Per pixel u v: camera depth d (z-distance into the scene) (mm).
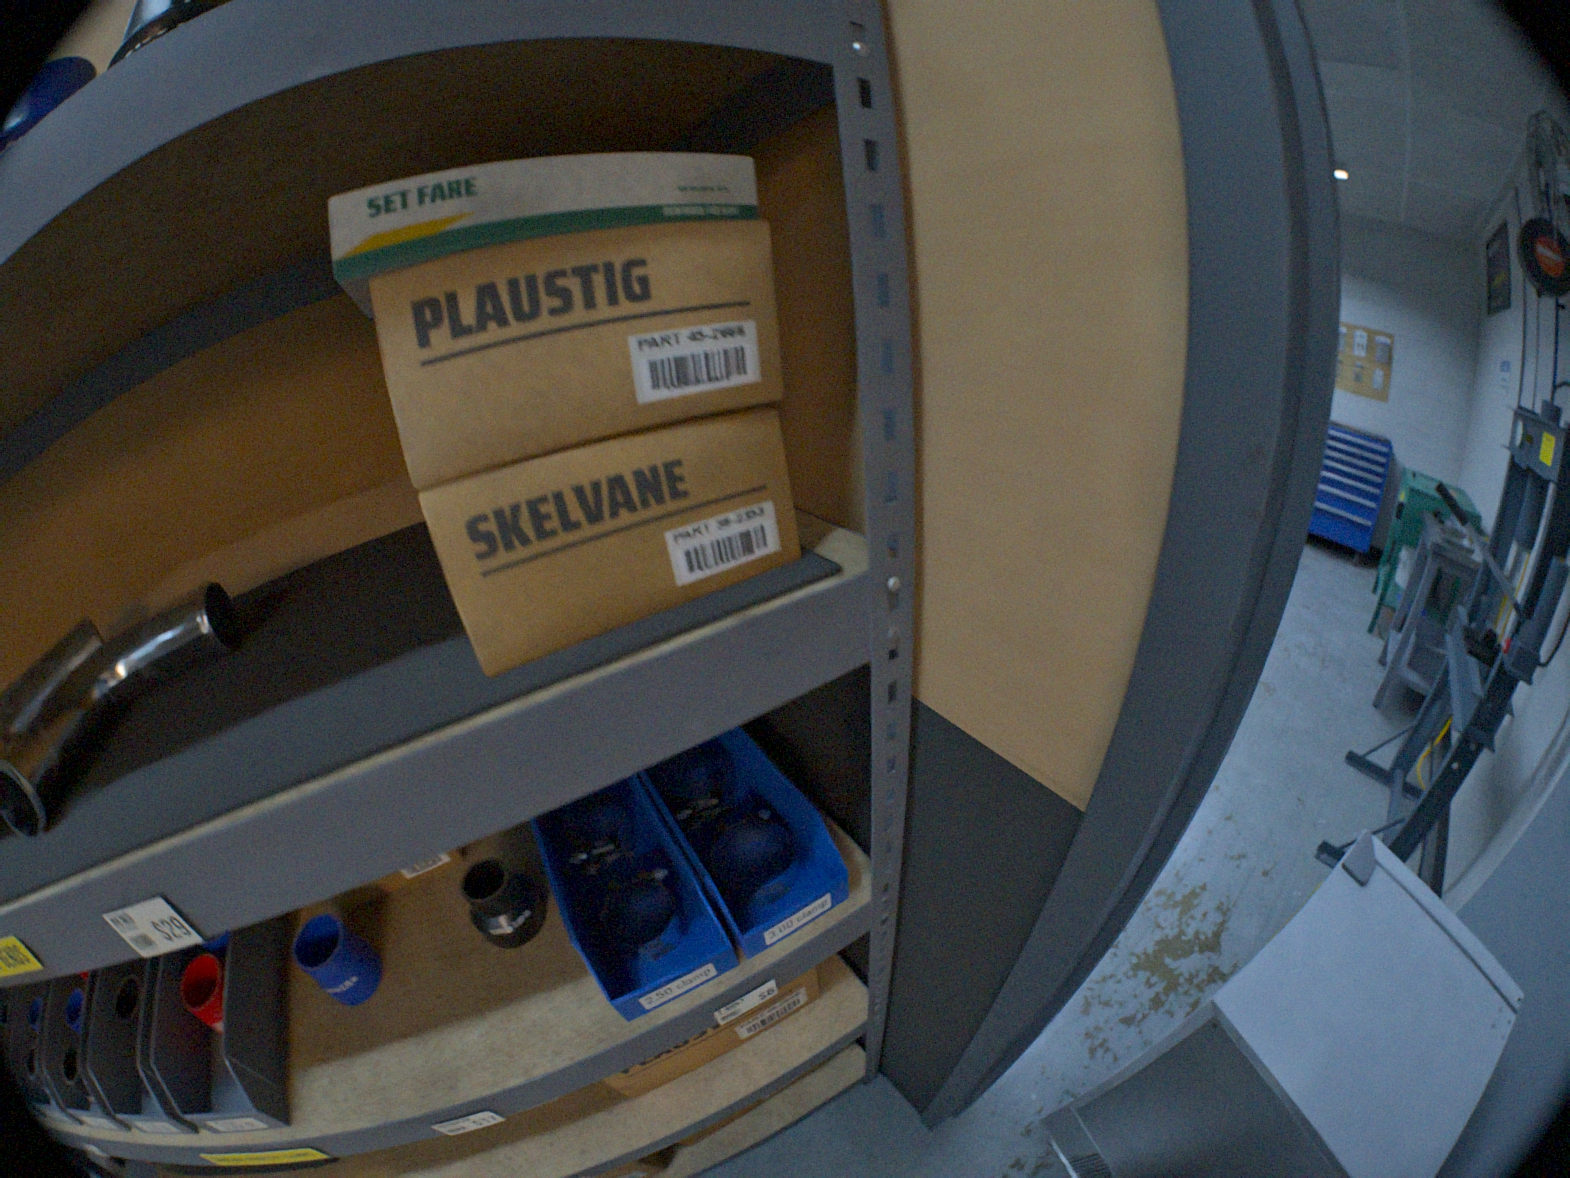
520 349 212
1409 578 1640
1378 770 1322
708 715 303
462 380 203
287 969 376
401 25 94
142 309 211
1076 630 274
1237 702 243
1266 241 119
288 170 187
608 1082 537
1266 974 397
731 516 306
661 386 255
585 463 248
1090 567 255
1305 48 79
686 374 259
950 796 427
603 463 254
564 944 476
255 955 337
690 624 287
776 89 273
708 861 571
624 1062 397
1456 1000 196
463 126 250
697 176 227
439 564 414
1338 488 2749
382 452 519
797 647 322
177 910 135
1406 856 864
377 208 149
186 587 398
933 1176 736
